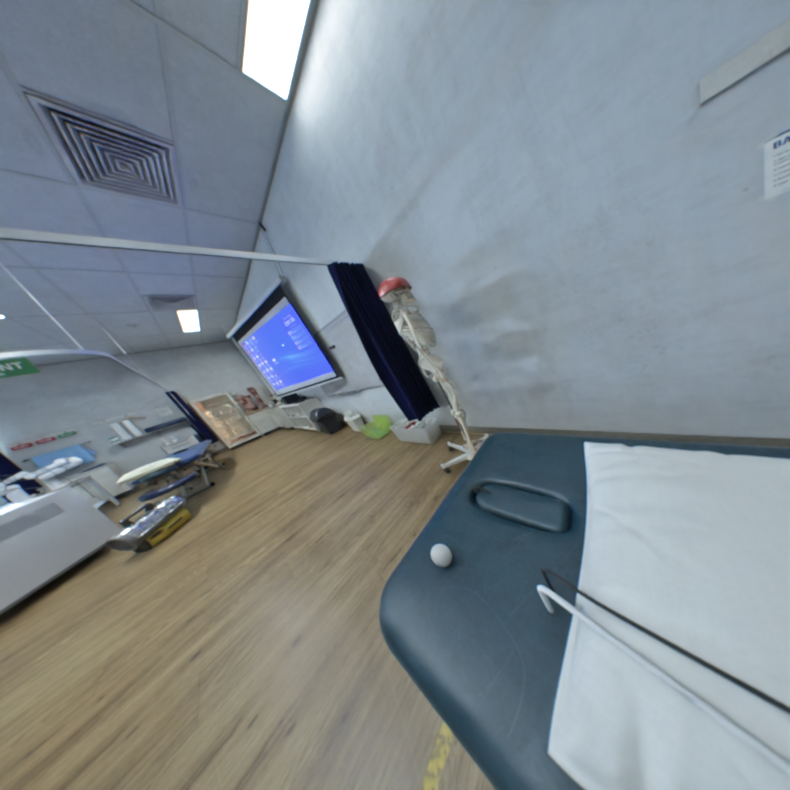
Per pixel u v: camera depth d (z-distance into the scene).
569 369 1.229
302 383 3.338
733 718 0.140
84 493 3.596
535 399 1.447
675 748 0.141
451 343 1.617
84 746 0.701
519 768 0.184
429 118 1.028
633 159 0.759
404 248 1.448
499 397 1.611
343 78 1.153
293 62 1.221
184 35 1.027
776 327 0.762
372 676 0.647
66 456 3.682
